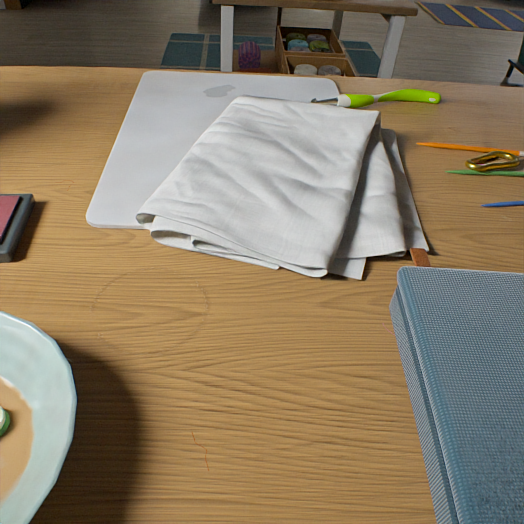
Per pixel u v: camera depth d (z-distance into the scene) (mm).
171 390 233
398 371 249
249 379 240
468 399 199
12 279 282
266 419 224
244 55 2419
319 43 2486
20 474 191
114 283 285
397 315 258
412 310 238
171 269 297
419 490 202
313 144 387
